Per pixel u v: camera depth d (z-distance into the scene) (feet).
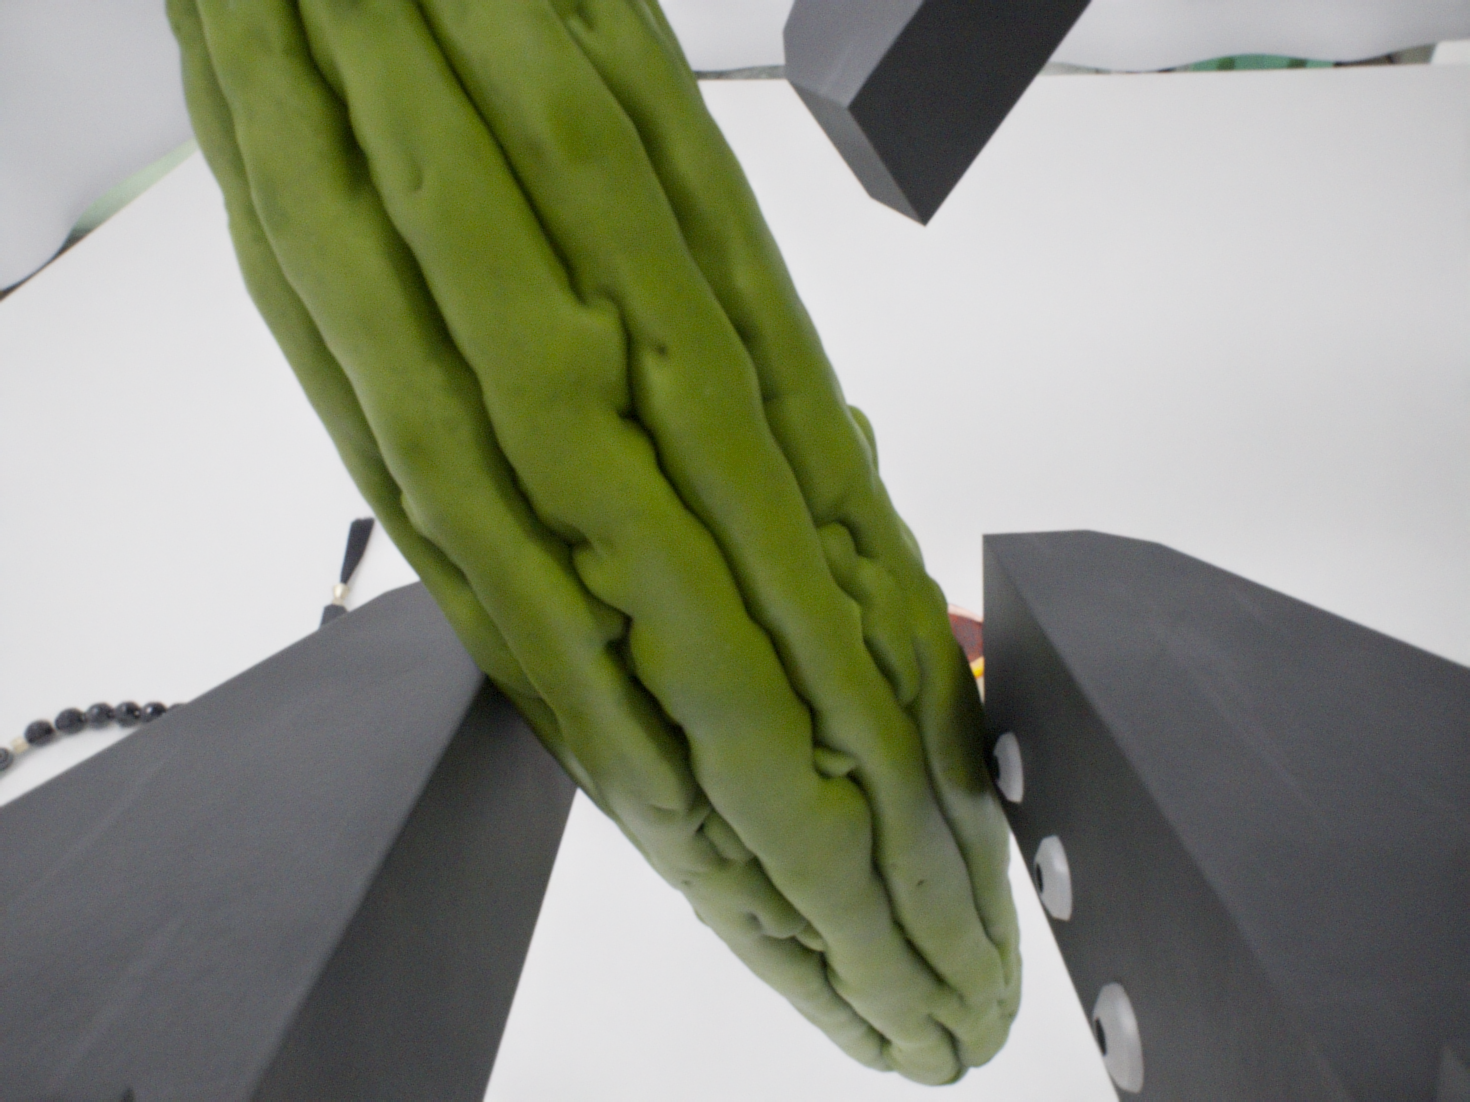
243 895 0.189
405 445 0.204
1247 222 1.853
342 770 0.229
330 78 0.178
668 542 0.214
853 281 1.854
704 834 0.286
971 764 0.316
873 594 0.256
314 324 0.208
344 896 0.186
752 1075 0.940
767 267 0.215
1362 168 1.939
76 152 2.363
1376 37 2.228
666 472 0.216
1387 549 1.294
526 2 0.175
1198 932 0.177
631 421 0.211
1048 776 0.274
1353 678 0.233
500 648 0.254
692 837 0.283
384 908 0.194
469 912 0.243
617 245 0.189
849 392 1.628
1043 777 0.279
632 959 1.025
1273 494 1.379
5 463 1.723
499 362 0.191
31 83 2.249
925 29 0.382
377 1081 0.187
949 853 0.323
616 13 0.187
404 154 0.175
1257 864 0.175
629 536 0.211
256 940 0.177
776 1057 0.948
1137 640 0.258
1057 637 0.263
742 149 2.275
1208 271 1.759
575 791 0.367
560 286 0.191
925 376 1.637
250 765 0.235
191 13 0.185
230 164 0.196
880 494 0.252
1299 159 1.988
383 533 1.507
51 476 1.686
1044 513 1.398
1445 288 1.655
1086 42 2.363
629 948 1.033
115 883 0.197
